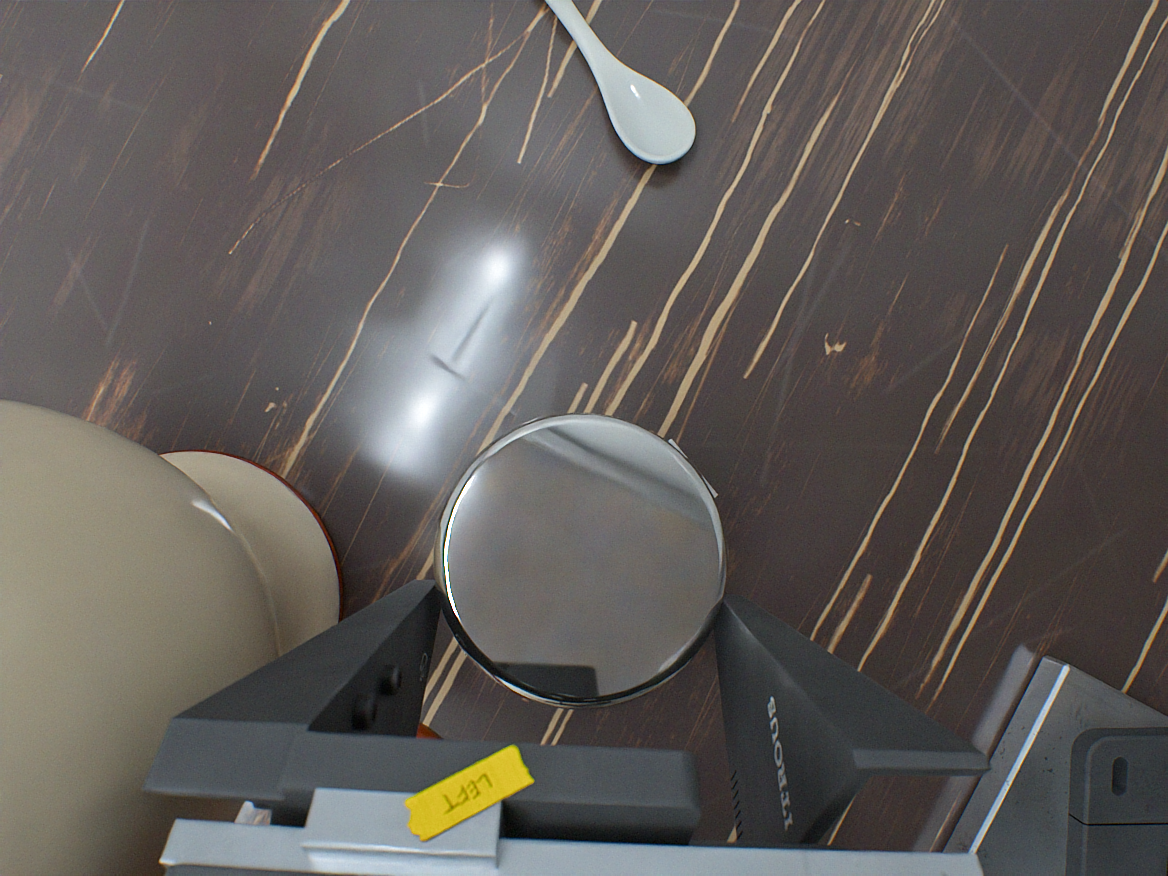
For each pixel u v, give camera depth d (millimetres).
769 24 308
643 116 301
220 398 300
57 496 140
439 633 302
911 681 307
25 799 110
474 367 303
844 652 307
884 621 307
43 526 132
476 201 304
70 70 299
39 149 299
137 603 141
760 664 147
